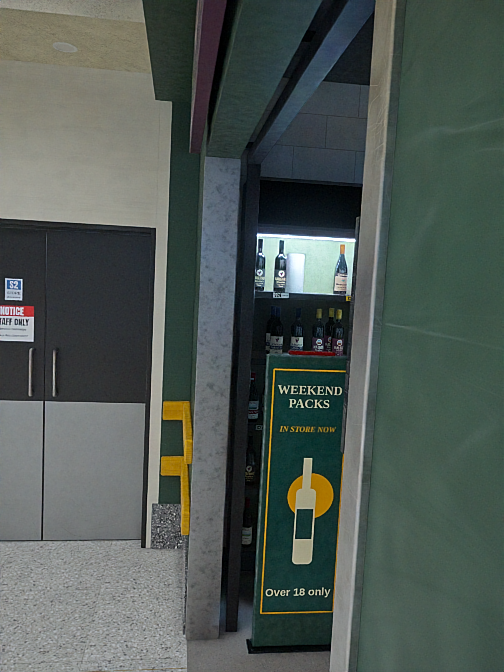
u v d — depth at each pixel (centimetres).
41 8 258.7
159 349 354.4
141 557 354.3
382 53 28.7
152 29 241.1
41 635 274.4
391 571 26.6
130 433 367.7
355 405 30.9
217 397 264.9
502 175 18.6
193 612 274.8
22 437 359.7
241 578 335.4
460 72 21.7
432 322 23.3
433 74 24.1
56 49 307.2
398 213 27.4
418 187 25.2
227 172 254.5
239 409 272.3
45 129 332.7
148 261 357.6
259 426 332.0
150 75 336.5
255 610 269.2
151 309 350.7
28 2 257.8
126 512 373.0
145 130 339.4
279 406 259.8
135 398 365.8
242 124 197.6
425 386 23.7
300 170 353.0
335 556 271.0
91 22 271.8
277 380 258.4
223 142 225.2
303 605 271.7
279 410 260.0
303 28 120.7
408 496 25.0
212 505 270.2
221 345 262.5
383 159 28.2
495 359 18.6
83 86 332.7
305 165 353.1
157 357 354.7
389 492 27.2
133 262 356.6
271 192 317.6
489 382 18.9
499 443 18.2
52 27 279.6
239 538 279.3
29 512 365.3
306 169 353.4
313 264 358.5
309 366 259.5
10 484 362.0
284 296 325.6
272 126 196.4
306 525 267.6
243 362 270.1
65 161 335.9
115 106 336.0
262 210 318.1
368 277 29.5
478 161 20.2
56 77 330.4
